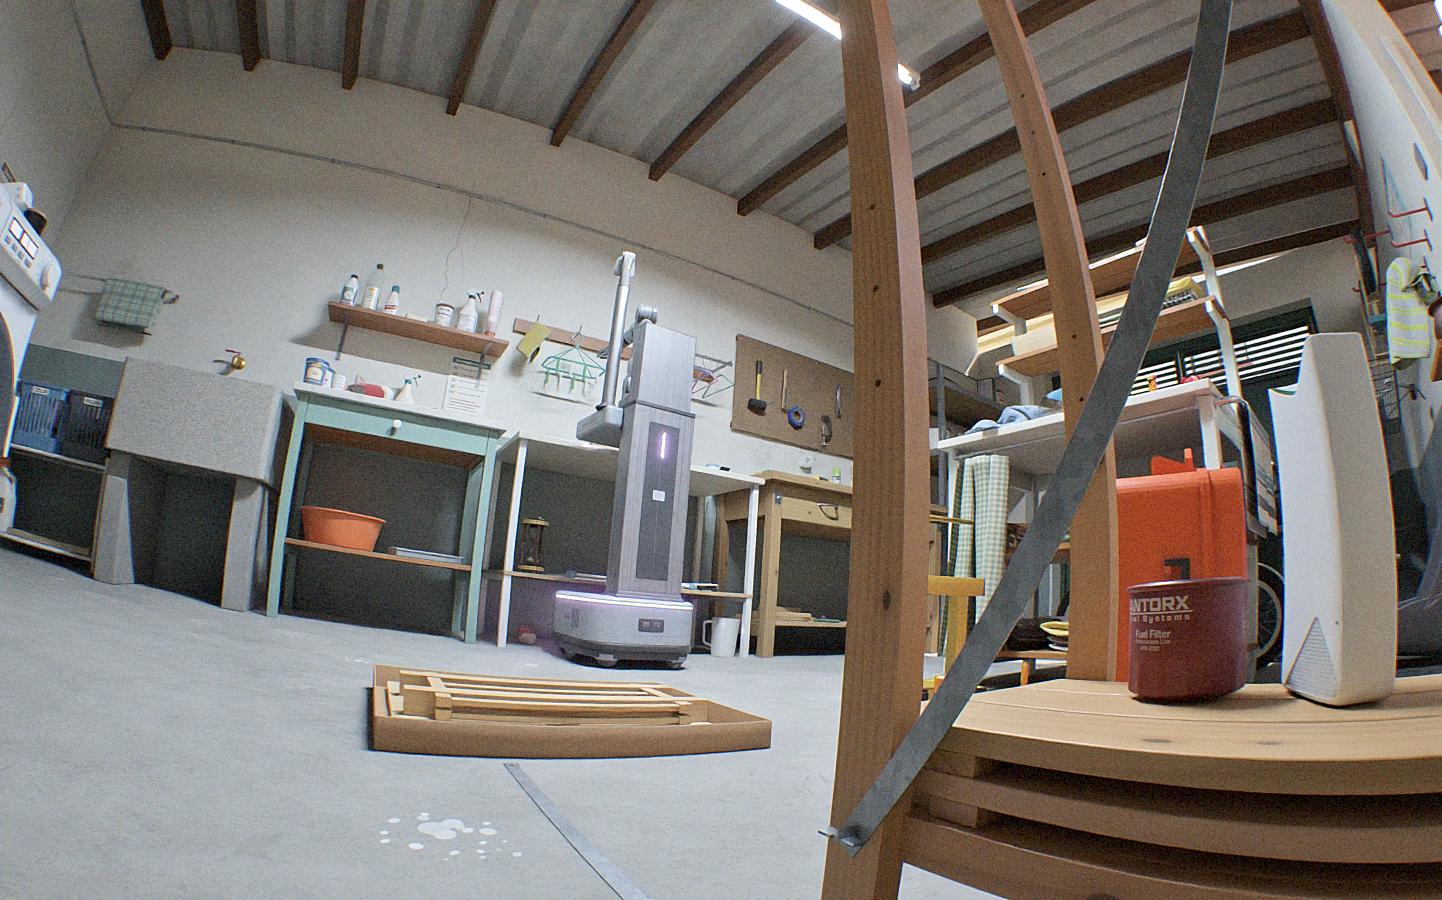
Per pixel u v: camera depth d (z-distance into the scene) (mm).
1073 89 2350
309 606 2323
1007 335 10409
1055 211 606
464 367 2858
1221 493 822
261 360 2329
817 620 3184
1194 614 322
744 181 3705
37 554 1532
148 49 1842
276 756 567
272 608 1840
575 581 2434
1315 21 1103
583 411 3168
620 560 2063
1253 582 1476
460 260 2911
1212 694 304
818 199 3843
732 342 3731
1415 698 174
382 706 941
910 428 369
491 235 3015
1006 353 4883
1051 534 266
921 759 304
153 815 316
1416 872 90
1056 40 2071
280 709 766
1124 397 241
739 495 3338
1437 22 700
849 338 4276
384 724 714
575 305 3223
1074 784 270
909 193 413
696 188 3769
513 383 2988
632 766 839
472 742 773
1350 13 699
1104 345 2065
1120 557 933
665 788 746
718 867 502
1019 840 266
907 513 357
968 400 4329
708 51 2607
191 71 2095
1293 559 297
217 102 2202
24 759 265
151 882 230
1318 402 254
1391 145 894
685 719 1073
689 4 2322
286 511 1922
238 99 2272
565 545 3015
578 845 520
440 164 2896
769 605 2934
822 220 4090
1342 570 225
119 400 1538
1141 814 211
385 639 1901
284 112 2425
